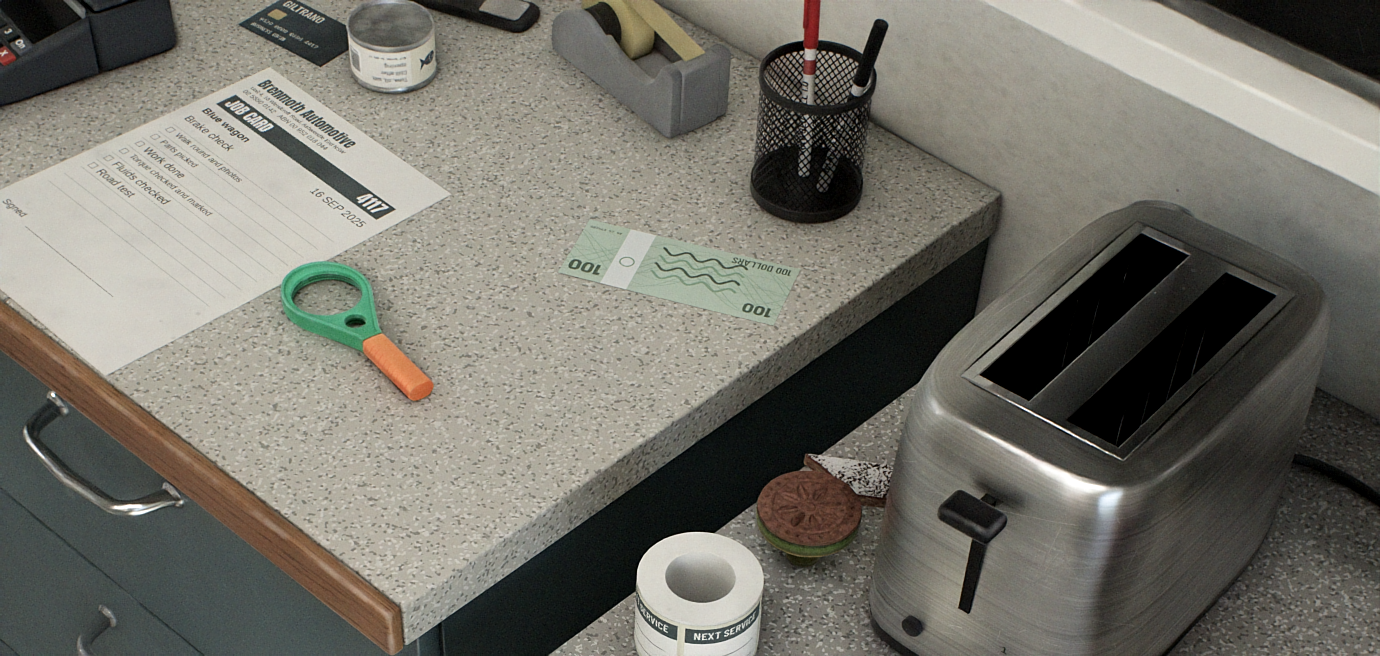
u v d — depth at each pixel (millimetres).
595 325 1476
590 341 1465
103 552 1639
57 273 1492
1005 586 1202
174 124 1613
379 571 1313
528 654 1445
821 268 1525
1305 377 1241
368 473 1371
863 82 1500
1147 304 1237
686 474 1473
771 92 1498
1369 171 889
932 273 1575
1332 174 1389
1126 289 1311
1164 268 1286
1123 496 1139
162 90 1642
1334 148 894
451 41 1701
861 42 1614
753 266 1524
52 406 1531
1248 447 1215
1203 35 933
